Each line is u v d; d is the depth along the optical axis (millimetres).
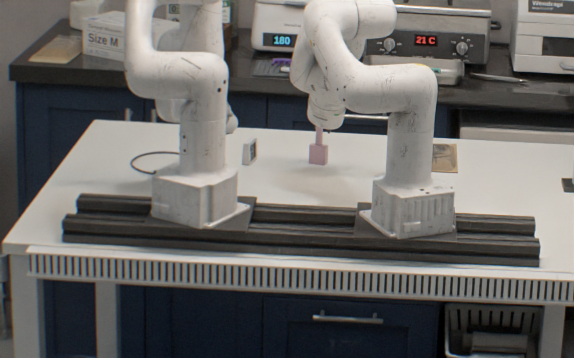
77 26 3667
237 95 3359
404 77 2454
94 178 2803
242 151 3035
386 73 2445
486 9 3512
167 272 2450
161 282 2450
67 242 2470
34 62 3332
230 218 2513
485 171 3017
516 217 2639
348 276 2466
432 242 2483
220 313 3508
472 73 3459
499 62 3630
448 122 3418
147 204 2573
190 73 2435
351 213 2600
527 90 3385
